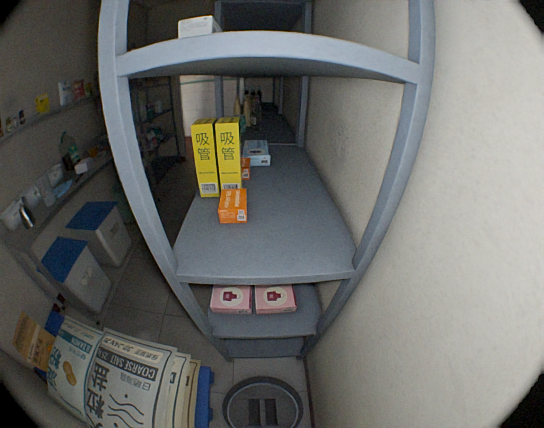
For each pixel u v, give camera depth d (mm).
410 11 135
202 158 544
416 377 174
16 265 525
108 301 1116
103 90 169
